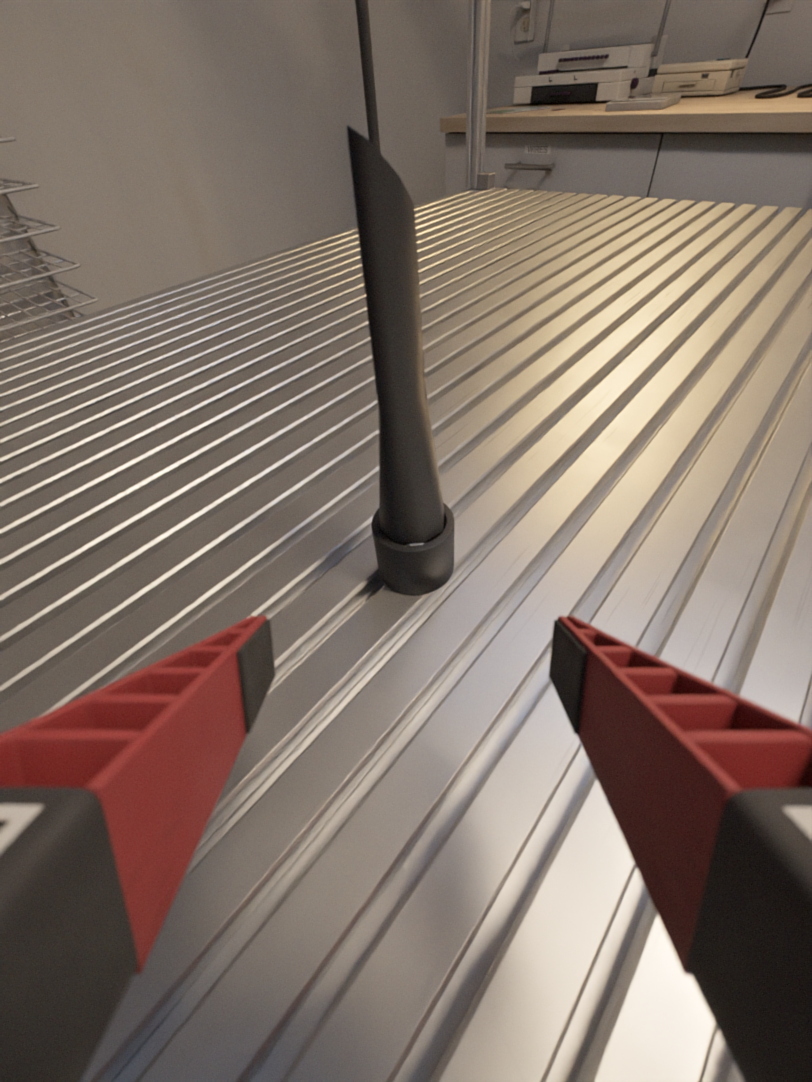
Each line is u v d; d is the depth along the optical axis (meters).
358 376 0.414
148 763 0.064
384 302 0.143
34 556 0.277
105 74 1.004
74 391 0.431
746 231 0.649
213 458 0.338
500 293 0.538
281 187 1.389
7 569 0.271
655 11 1.345
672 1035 0.126
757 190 0.927
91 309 1.175
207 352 0.477
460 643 0.216
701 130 0.917
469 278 0.582
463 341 0.451
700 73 1.140
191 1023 0.134
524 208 0.844
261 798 0.175
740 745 0.064
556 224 0.742
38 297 1.087
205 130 1.184
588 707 0.096
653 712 0.071
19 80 0.917
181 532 0.291
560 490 0.288
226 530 0.282
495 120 1.150
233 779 0.181
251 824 0.169
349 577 0.249
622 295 0.509
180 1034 0.132
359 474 0.313
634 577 0.237
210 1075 0.126
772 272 0.529
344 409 0.374
